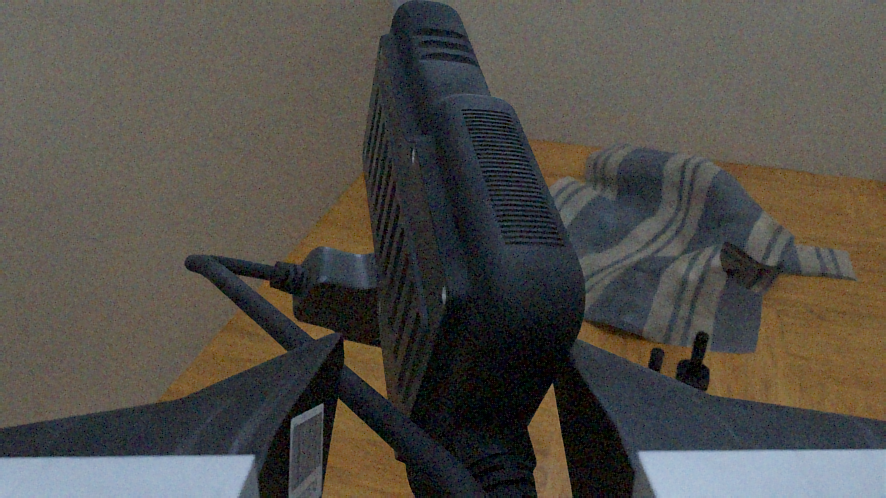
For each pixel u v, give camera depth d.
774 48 0.758
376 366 0.549
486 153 0.128
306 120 0.678
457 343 0.121
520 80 0.868
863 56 0.736
